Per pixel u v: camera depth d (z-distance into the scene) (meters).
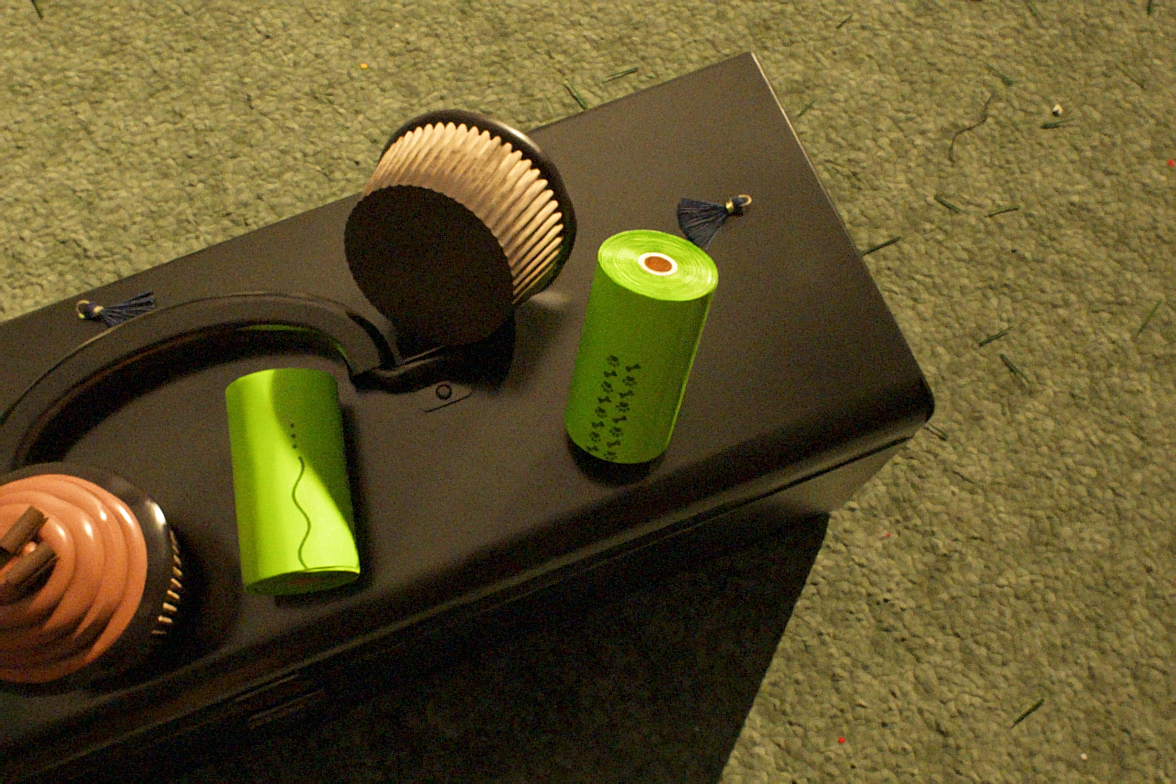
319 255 0.376
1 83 0.578
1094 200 0.548
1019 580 0.496
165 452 0.357
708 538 0.424
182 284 0.373
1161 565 0.497
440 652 0.428
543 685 0.487
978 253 0.541
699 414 0.357
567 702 0.485
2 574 0.286
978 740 0.477
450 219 0.313
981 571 0.498
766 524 0.452
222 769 0.480
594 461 0.354
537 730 0.482
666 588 0.498
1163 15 0.578
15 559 0.287
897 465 0.512
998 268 0.539
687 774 0.476
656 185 0.381
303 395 0.329
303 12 0.587
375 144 0.564
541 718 0.483
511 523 0.348
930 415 0.363
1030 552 0.500
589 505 0.350
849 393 0.358
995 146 0.558
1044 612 0.492
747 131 0.386
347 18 0.586
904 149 0.558
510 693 0.486
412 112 0.569
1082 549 0.500
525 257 0.324
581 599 0.445
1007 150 0.557
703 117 0.388
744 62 0.394
